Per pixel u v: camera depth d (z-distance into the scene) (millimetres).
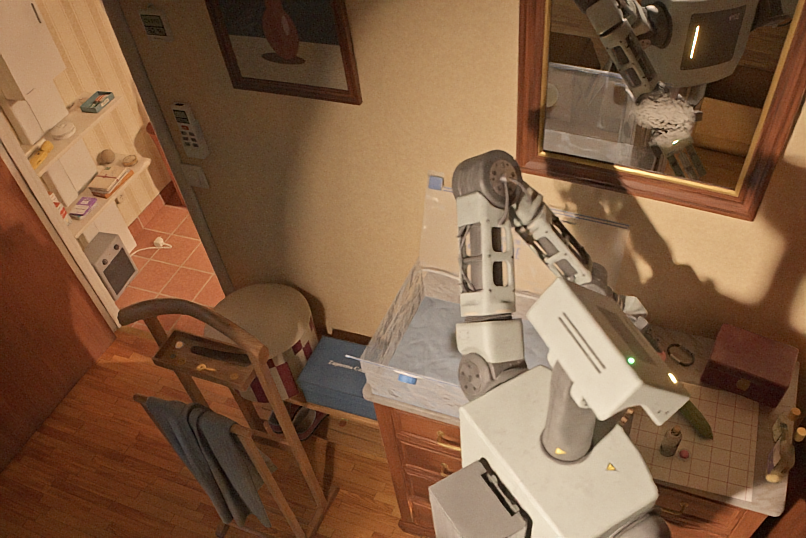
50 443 2707
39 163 2492
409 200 1740
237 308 2149
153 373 2887
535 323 843
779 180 1325
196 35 1521
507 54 1316
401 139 1586
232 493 2084
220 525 2426
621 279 1707
